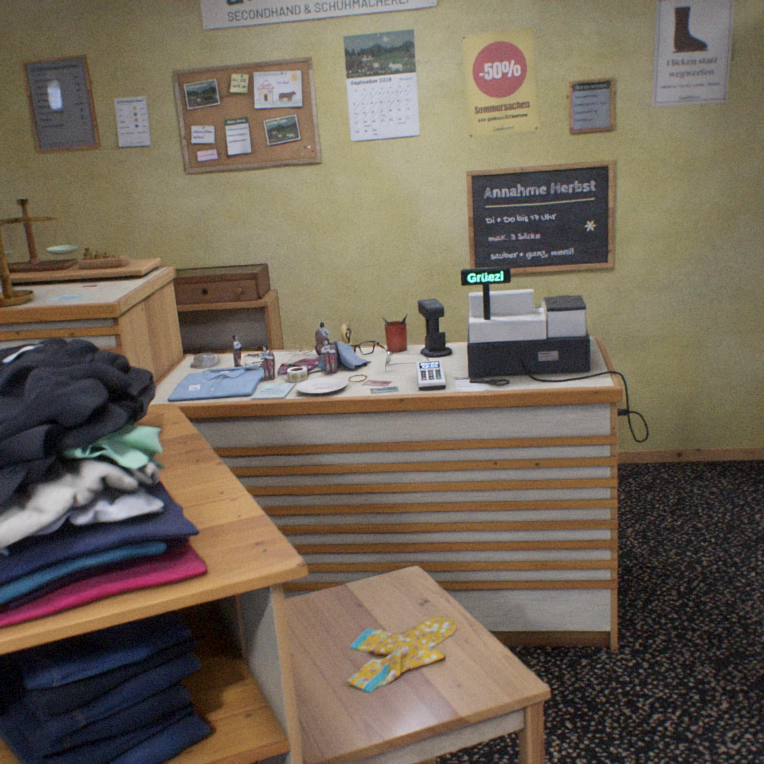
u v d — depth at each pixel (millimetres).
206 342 4802
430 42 4230
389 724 1762
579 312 3052
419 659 1923
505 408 3008
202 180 4559
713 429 4594
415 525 3162
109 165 4598
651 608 3457
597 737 2830
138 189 4615
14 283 3561
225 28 4330
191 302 4516
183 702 1458
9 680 1504
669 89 4155
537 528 3106
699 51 4091
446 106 4304
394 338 3483
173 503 1471
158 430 1562
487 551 3169
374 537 3210
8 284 3182
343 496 3179
